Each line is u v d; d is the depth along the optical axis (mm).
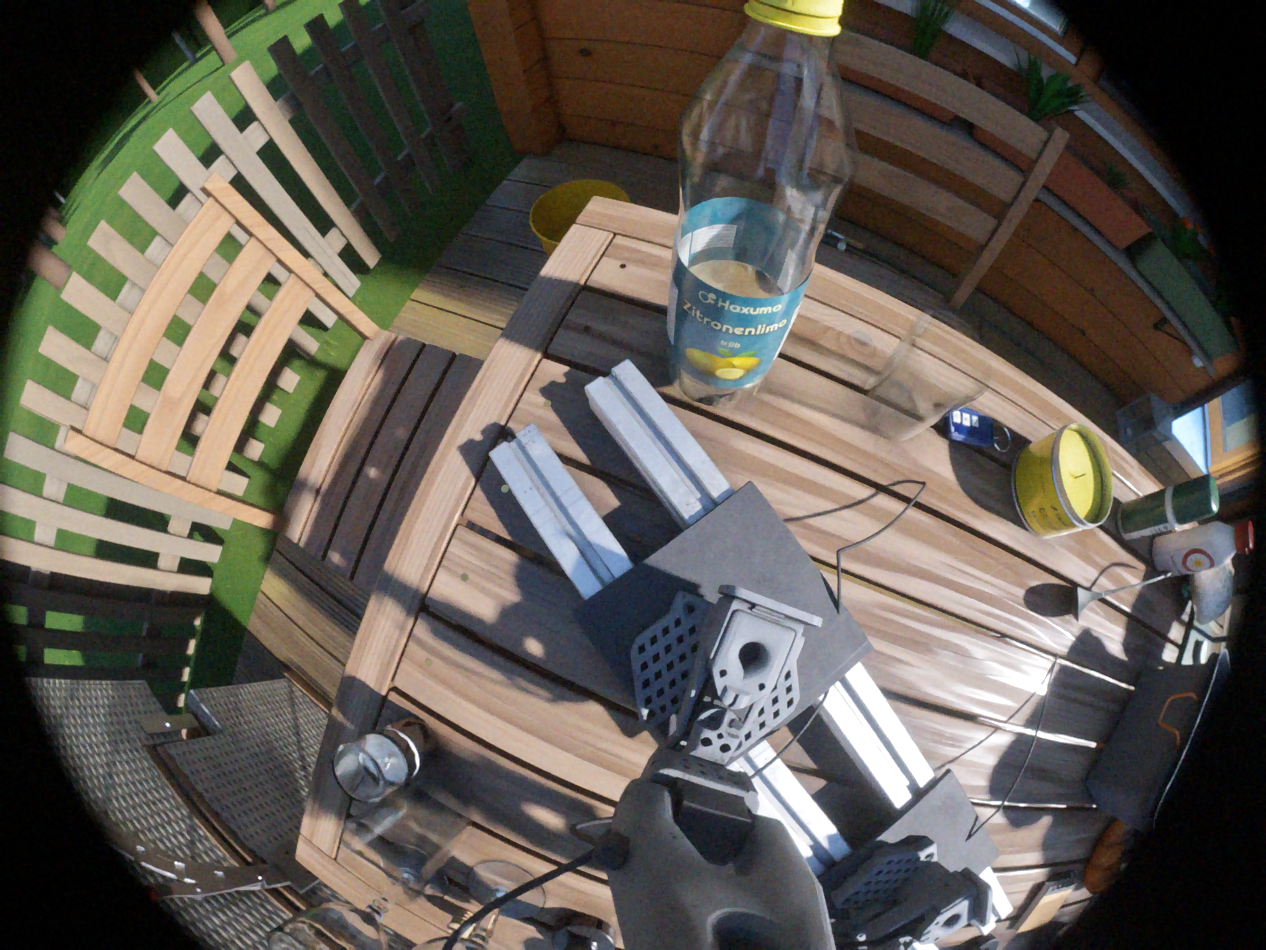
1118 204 467
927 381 360
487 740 305
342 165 953
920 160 930
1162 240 458
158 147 404
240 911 237
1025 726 268
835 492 340
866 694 262
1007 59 449
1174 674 189
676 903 75
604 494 350
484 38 945
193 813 338
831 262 733
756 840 126
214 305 433
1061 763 246
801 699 260
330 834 277
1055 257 879
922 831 220
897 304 382
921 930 142
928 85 381
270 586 1085
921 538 325
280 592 1078
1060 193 592
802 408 359
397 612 334
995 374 358
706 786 162
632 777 293
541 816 286
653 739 300
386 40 783
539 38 1014
